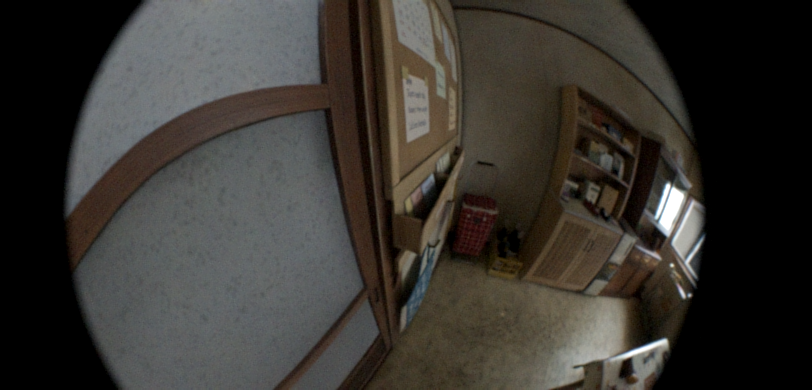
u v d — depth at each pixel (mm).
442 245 1614
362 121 201
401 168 289
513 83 743
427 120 355
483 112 1020
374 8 106
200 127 55
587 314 468
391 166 242
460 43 758
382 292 434
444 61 418
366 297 359
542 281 966
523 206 1190
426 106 331
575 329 458
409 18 170
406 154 295
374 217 286
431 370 704
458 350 791
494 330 842
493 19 444
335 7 87
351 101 182
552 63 401
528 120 833
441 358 767
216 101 58
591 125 347
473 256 1507
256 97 87
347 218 249
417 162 357
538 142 865
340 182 216
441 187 529
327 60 127
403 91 230
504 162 1129
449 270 1408
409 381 657
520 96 769
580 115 412
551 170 888
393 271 424
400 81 214
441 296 1195
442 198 417
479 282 1241
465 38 706
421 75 276
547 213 921
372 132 211
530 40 393
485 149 1172
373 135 215
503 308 972
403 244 352
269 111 103
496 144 1096
